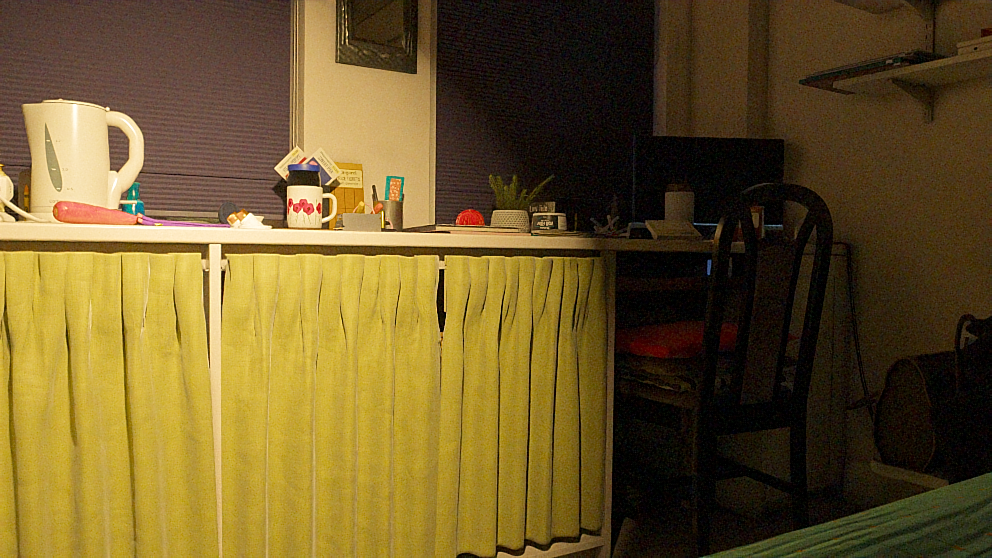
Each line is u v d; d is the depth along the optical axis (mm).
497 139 2443
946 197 2134
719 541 2047
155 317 1327
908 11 2222
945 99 2132
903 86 2088
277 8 2058
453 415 1638
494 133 2433
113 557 1335
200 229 1356
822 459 2353
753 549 554
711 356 1761
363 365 1567
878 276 2315
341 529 1519
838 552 499
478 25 2388
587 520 1884
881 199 2304
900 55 1983
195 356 1350
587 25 2619
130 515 1343
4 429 1235
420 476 1609
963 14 2084
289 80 2079
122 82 1860
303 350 1469
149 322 1322
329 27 2098
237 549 1427
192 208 1965
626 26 2712
